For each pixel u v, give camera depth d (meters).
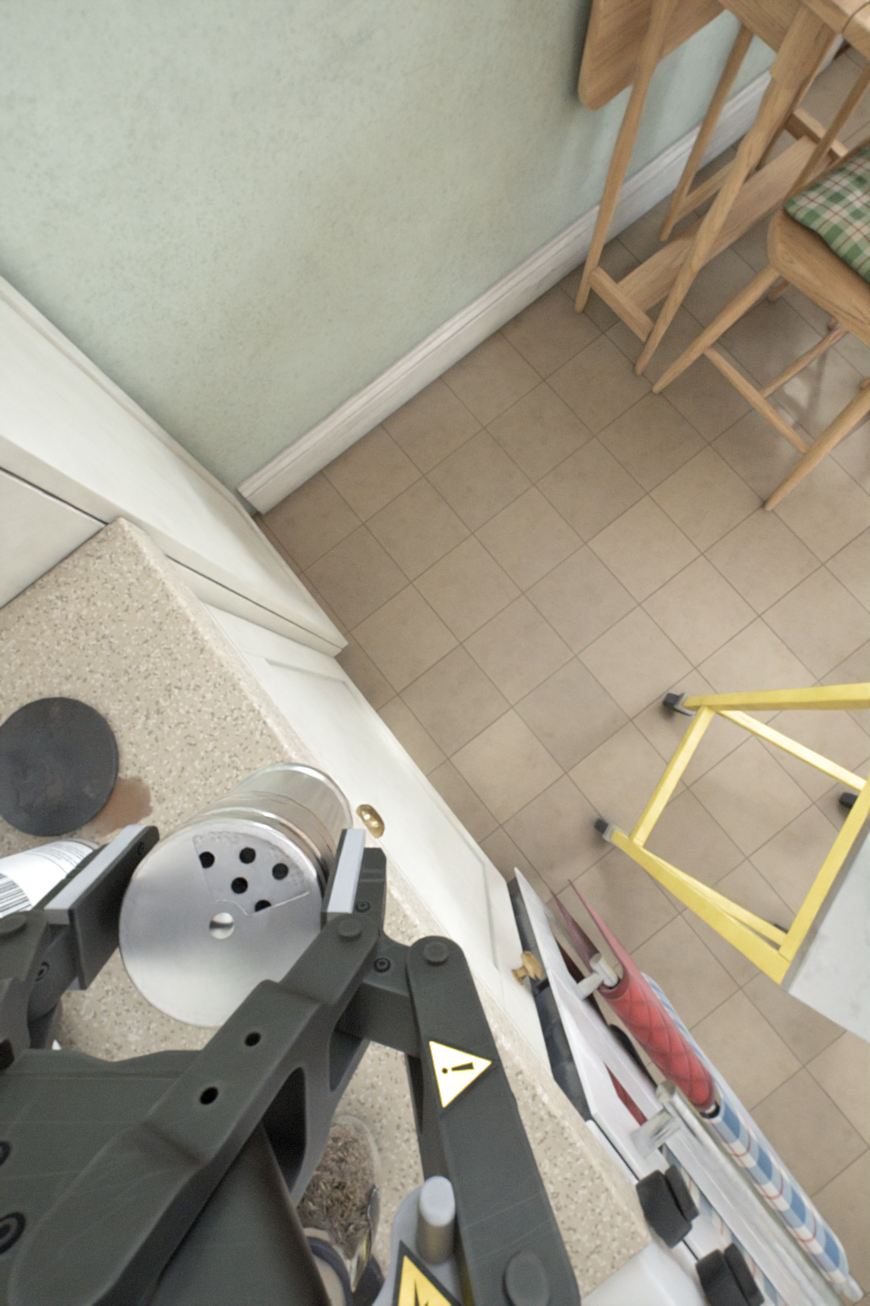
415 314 1.135
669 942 1.171
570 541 1.285
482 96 0.826
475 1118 0.075
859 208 0.819
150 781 0.362
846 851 0.526
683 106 1.156
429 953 0.102
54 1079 0.079
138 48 0.537
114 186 0.615
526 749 1.237
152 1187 0.060
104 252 0.663
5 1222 0.062
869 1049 1.122
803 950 0.509
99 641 0.376
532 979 0.699
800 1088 1.123
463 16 0.713
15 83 0.502
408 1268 0.064
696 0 0.884
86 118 0.553
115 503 0.380
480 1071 0.081
